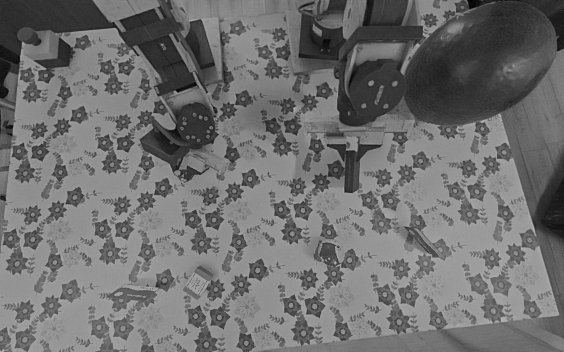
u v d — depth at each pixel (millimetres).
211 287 490
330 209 519
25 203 522
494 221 514
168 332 475
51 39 539
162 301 486
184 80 337
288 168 536
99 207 520
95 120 557
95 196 525
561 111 1429
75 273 496
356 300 485
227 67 582
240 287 490
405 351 842
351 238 508
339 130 363
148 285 491
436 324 477
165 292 489
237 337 473
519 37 326
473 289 489
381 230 511
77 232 511
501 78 343
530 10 334
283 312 482
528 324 908
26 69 581
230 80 575
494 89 354
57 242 507
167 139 370
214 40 577
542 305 483
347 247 504
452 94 387
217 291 489
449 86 383
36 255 502
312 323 478
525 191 1342
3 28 826
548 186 1347
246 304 484
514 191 526
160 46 310
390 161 538
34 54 531
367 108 265
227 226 513
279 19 606
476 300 485
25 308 483
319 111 561
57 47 553
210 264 499
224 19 606
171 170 535
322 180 531
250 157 540
